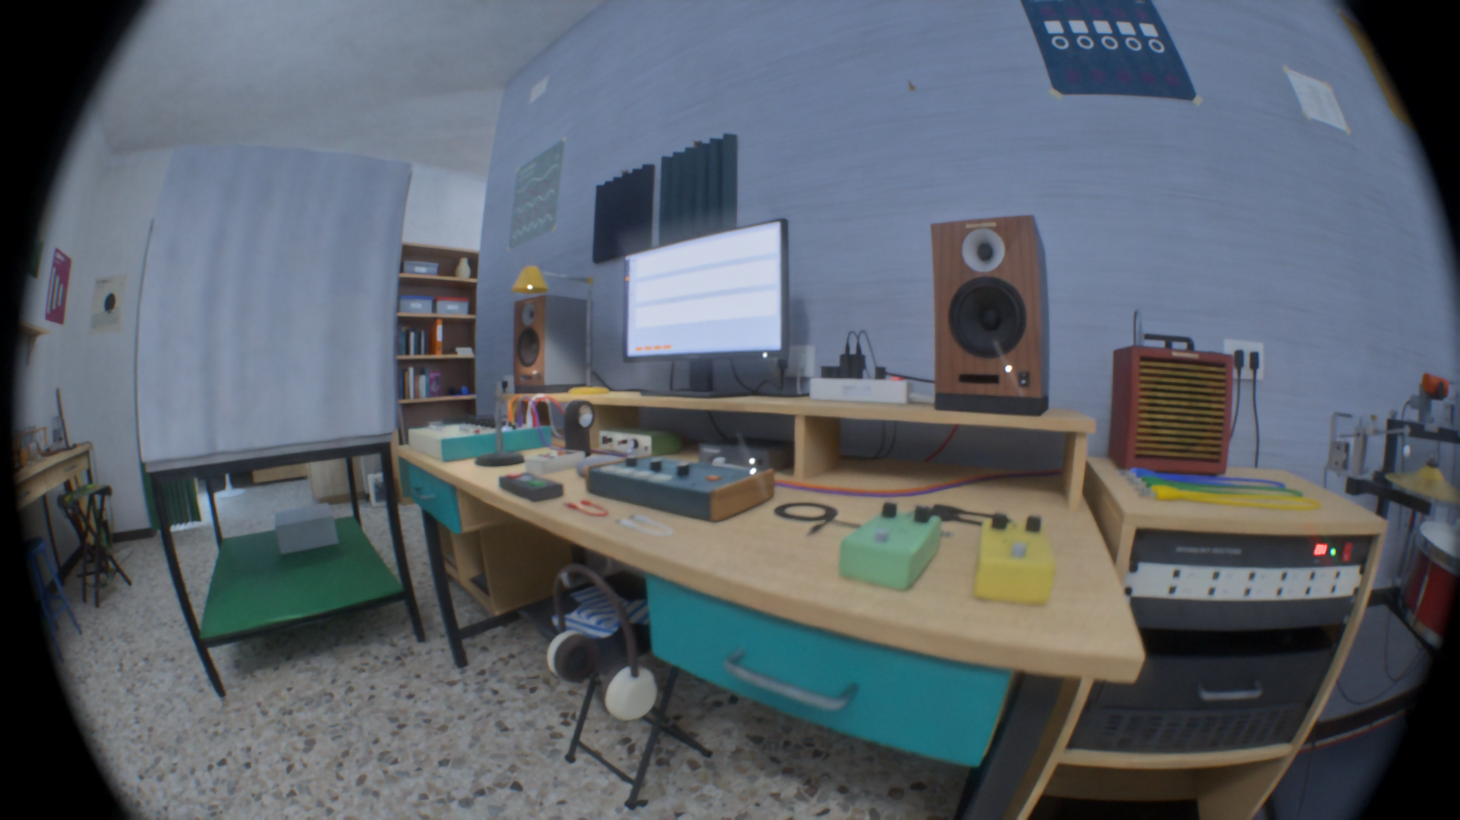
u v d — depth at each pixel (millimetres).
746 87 1156
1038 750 534
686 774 881
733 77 1178
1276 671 242
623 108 1461
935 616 323
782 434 1196
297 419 909
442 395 3340
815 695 344
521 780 779
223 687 561
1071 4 593
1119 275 700
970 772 691
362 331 1081
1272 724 219
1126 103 600
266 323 786
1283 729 198
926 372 972
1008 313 598
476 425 1166
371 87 1629
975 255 616
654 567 466
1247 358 528
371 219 1042
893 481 795
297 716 675
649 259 1128
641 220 1389
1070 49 641
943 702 310
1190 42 425
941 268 648
